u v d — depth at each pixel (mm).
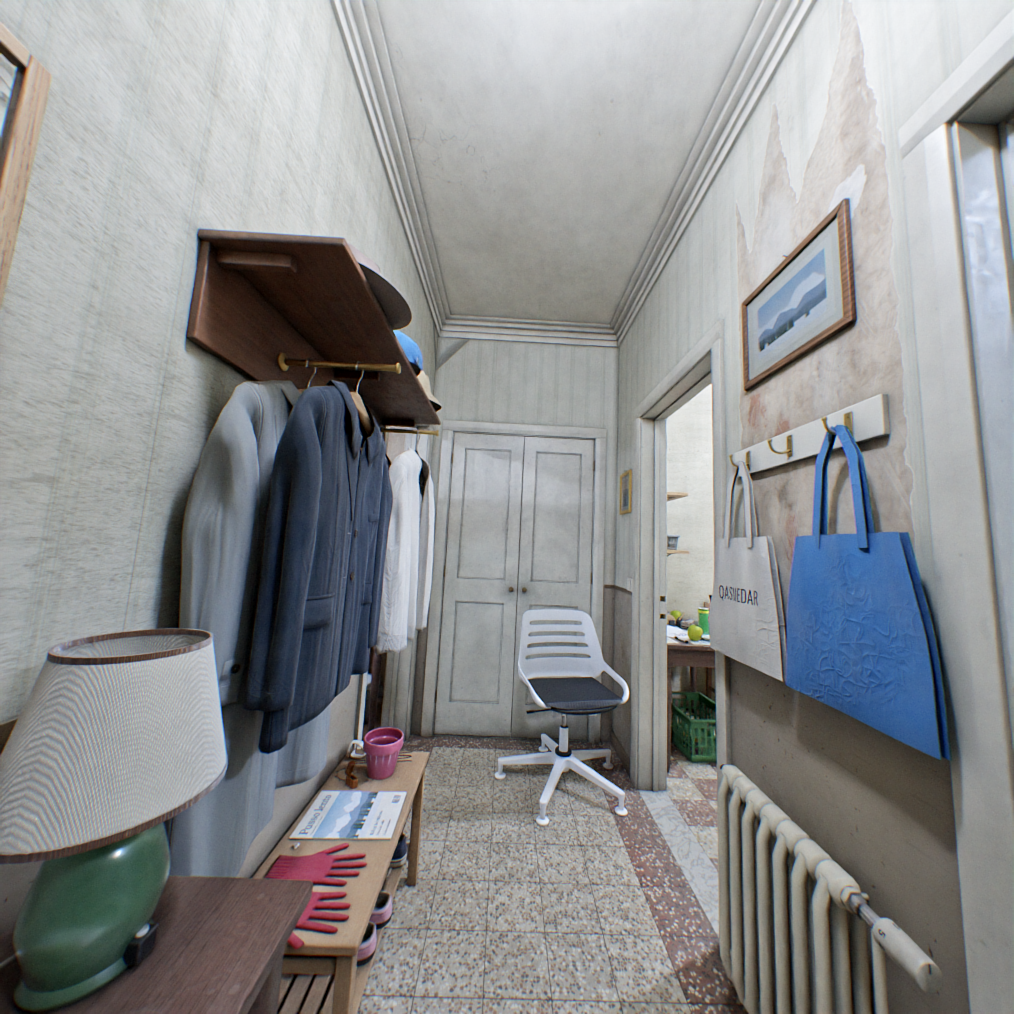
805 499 1052
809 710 1002
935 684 677
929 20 787
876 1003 700
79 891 422
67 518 533
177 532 712
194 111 703
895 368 821
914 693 692
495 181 1836
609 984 1186
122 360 596
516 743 2609
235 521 678
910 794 749
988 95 686
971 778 640
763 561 1108
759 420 1264
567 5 1230
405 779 1395
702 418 3663
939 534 705
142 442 636
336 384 846
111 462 588
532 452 2920
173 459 696
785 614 1104
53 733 405
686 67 1372
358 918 876
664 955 1279
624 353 2867
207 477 685
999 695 616
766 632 1085
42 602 509
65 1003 410
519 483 2889
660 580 2301
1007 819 598
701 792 2168
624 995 1158
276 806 1084
